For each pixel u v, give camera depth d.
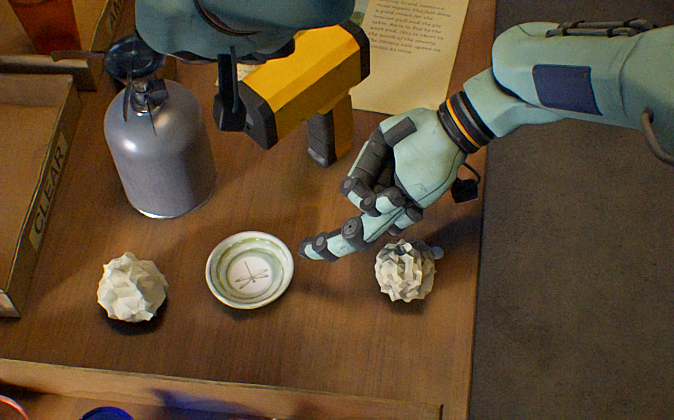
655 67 0.688
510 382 1.814
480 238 1.122
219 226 1.144
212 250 1.126
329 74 1.038
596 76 0.762
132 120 1.053
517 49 0.935
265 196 1.165
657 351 1.836
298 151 1.200
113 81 1.275
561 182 2.059
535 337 1.863
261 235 1.108
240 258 1.108
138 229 1.146
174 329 1.071
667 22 2.302
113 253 1.129
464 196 1.044
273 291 1.079
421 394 1.018
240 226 1.142
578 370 1.822
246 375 1.038
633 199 2.028
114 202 1.168
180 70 1.281
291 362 1.044
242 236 1.109
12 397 1.029
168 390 0.981
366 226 0.992
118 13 1.317
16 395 1.030
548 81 0.850
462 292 1.083
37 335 1.073
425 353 1.044
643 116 0.682
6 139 1.224
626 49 0.729
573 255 1.960
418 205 0.986
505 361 1.838
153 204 1.127
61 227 1.151
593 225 1.997
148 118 1.052
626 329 1.865
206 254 1.123
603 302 1.899
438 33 1.296
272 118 1.009
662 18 2.310
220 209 1.157
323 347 1.052
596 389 1.800
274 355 1.049
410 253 1.045
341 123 1.144
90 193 1.177
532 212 2.020
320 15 0.508
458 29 1.298
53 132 1.160
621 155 2.092
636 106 0.703
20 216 1.158
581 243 1.975
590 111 0.794
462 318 1.065
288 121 1.037
